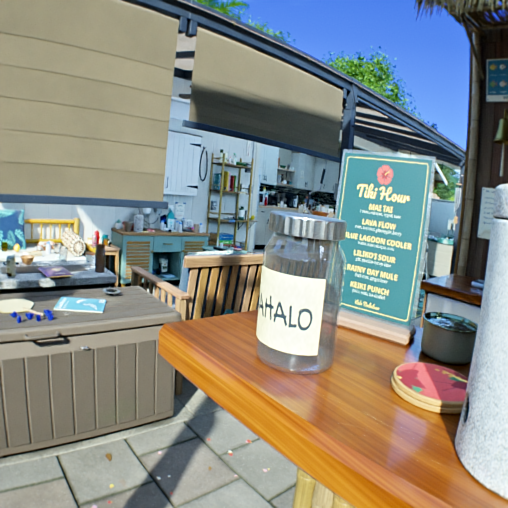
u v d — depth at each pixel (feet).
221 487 5.759
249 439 7.100
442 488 0.724
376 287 1.780
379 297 1.767
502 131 6.221
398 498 0.741
